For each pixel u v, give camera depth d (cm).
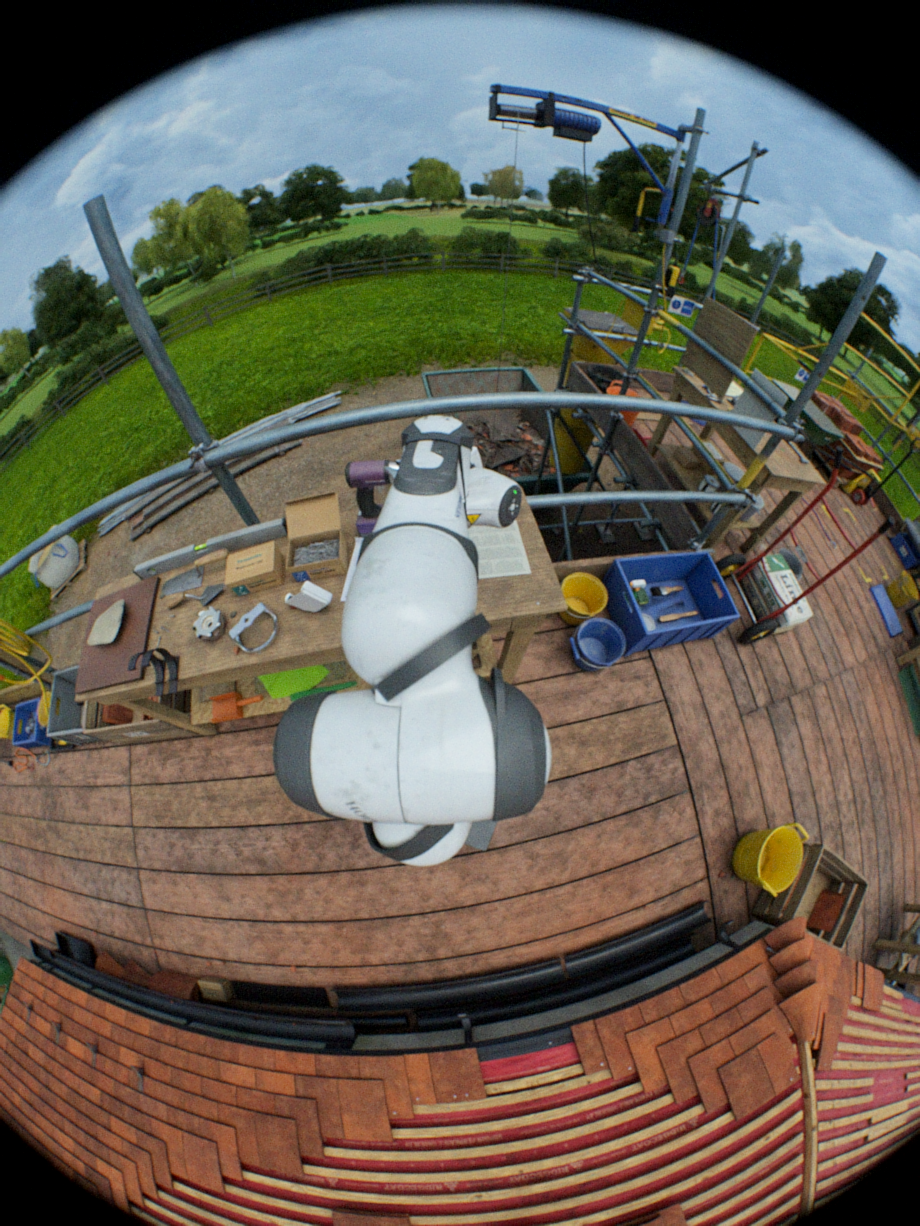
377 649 23.9
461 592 26.8
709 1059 54.5
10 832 115.1
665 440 246.5
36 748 142.9
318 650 88.3
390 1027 104.0
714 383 131.1
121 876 123.0
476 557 32.8
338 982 116.3
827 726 160.1
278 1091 56.5
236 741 156.1
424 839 29.7
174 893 124.6
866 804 139.1
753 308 1150.3
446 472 33.4
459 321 845.0
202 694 141.5
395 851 29.7
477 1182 30.6
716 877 133.6
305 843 140.7
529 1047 79.7
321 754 24.1
